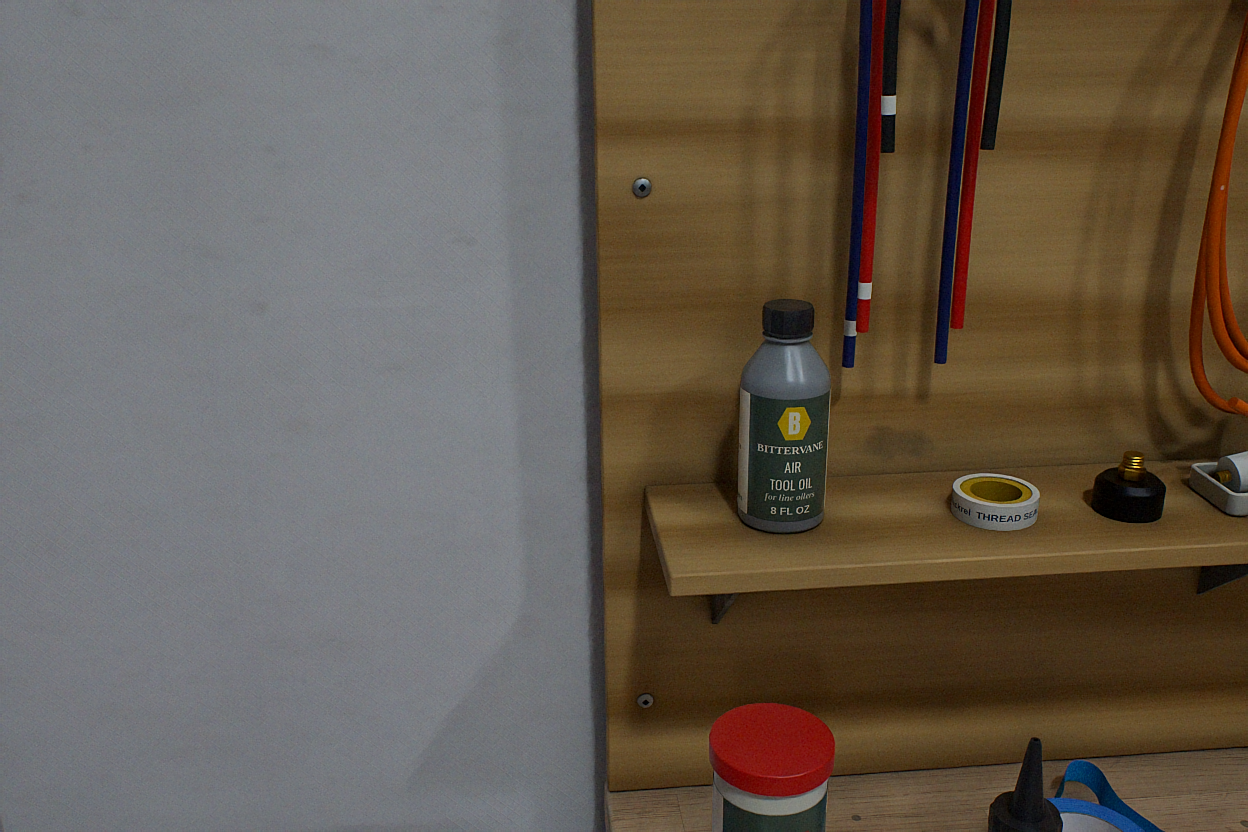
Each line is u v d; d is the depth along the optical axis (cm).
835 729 88.8
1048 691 89.4
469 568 88.3
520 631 90.5
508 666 91.5
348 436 83.8
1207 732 92.1
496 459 85.4
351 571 87.5
